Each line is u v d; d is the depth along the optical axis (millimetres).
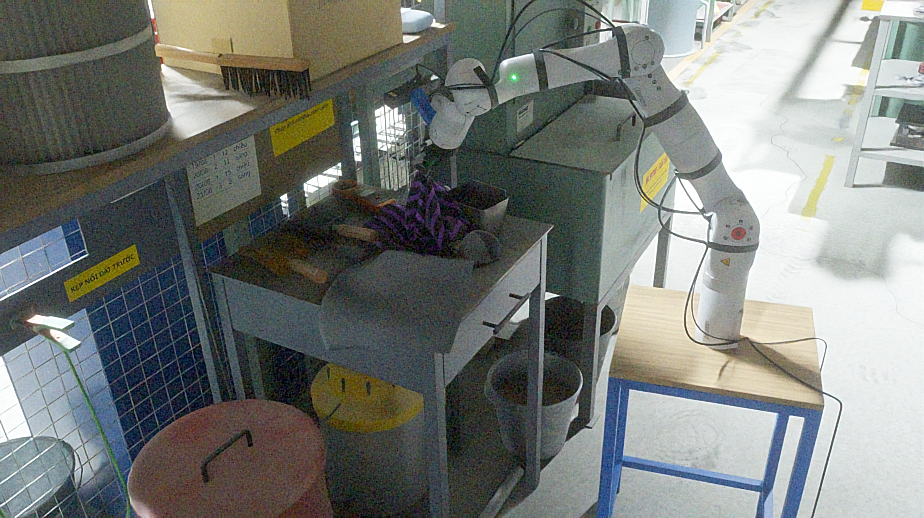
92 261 1547
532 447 2243
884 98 4450
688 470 2184
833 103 5222
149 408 2063
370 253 1823
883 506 2227
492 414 2616
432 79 1672
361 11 1550
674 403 2639
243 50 1468
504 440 2450
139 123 1175
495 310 1762
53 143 1116
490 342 2907
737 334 1720
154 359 2041
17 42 1051
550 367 2509
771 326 1805
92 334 1802
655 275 3077
